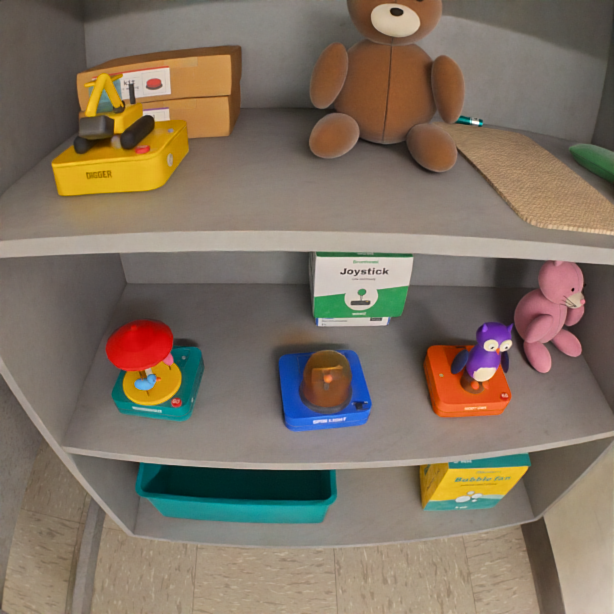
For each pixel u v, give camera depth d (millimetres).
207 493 834
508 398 573
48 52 408
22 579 658
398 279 651
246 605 724
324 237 315
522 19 496
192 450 534
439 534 773
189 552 810
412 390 629
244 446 545
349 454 542
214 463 526
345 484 872
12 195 371
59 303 534
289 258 786
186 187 368
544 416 586
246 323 731
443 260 798
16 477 499
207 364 655
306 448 547
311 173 397
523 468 694
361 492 857
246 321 735
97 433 538
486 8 491
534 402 608
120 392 557
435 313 769
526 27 504
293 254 780
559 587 636
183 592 731
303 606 730
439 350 647
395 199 360
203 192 360
